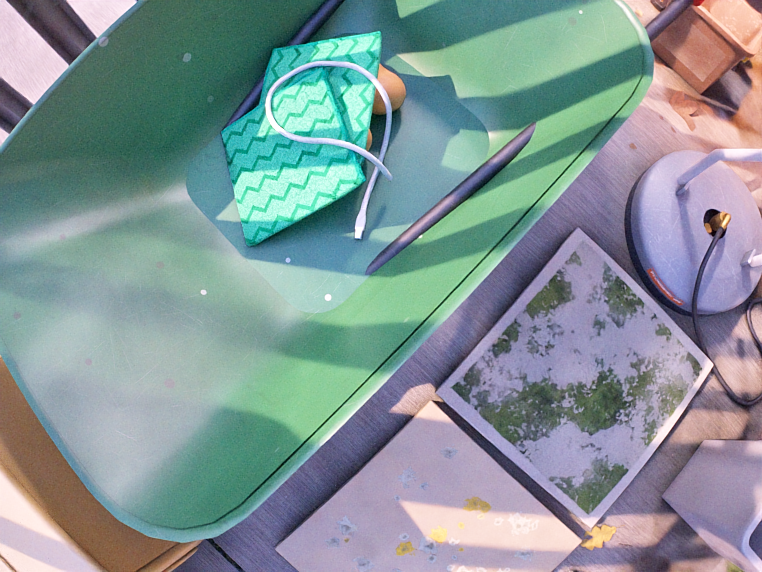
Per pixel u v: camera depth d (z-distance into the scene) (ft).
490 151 2.468
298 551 3.097
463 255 1.771
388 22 2.546
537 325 3.299
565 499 3.098
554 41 2.066
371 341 1.806
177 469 1.674
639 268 3.395
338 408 1.550
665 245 3.173
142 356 1.907
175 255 2.285
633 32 1.747
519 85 2.317
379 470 3.179
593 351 3.256
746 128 3.618
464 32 2.330
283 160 2.324
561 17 1.972
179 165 2.489
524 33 2.137
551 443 3.167
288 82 2.407
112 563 1.910
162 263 2.223
